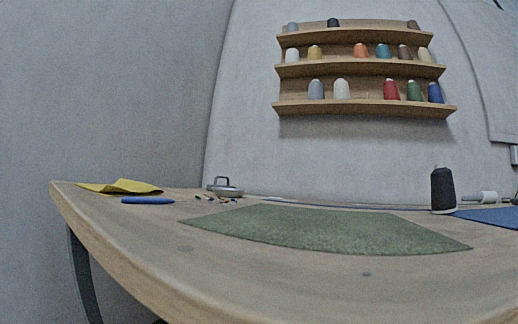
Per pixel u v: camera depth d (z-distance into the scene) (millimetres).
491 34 358
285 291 82
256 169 850
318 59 706
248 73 945
